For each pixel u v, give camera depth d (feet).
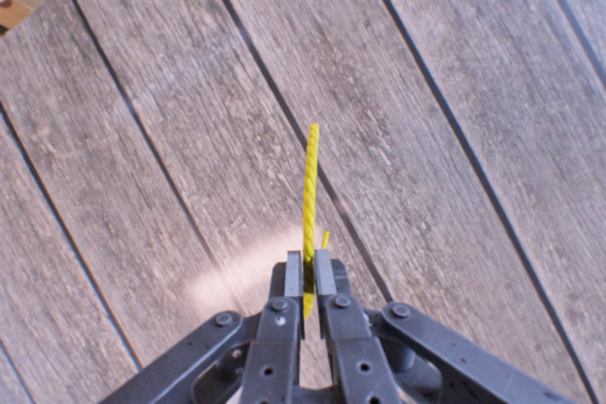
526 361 1.078
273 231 1.146
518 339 1.076
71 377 1.291
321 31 1.076
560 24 0.989
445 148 1.058
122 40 1.159
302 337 0.397
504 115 1.029
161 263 1.206
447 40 1.032
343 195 1.108
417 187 1.078
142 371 0.277
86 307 1.258
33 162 1.238
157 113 1.164
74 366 1.285
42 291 1.276
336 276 0.426
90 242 1.234
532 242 1.048
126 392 0.258
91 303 1.254
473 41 1.023
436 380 0.323
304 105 1.101
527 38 1.004
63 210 1.238
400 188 1.084
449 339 0.292
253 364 0.259
